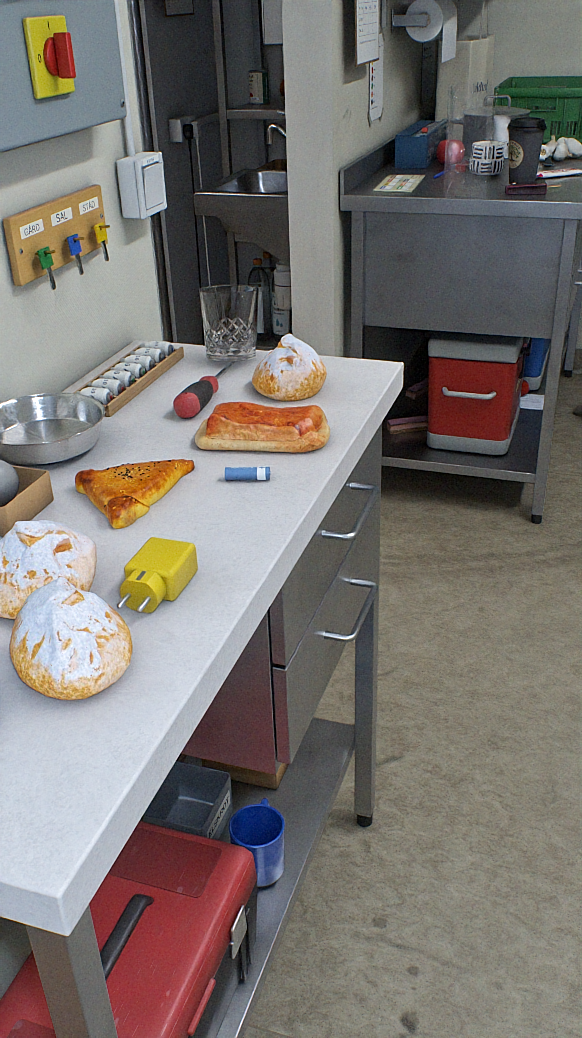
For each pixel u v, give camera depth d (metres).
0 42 0.973
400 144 2.659
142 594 0.797
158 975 1.056
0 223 1.097
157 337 1.523
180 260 3.403
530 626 2.264
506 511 2.755
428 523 2.709
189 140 3.202
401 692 2.068
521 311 2.433
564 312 2.366
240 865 1.186
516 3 3.144
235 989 1.224
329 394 1.222
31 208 1.139
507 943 1.522
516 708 2.011
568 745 1.910
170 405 1.207
